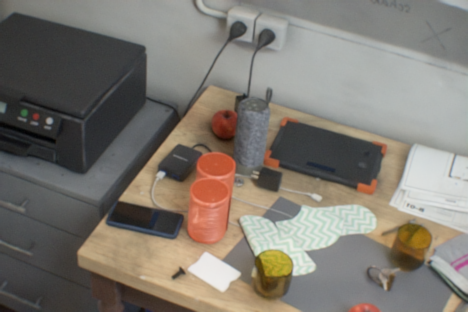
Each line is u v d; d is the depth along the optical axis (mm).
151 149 2082
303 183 1805
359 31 1833
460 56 1765
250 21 1882
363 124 1988
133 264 1568
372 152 1892
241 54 2007
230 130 1879
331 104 1990
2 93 1820
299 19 1878
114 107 1951
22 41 2007
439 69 1808
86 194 1862
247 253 1613
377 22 1800
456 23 1720
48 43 2007
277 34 1874
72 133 1835
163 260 1584
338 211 1736
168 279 1545
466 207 1744
